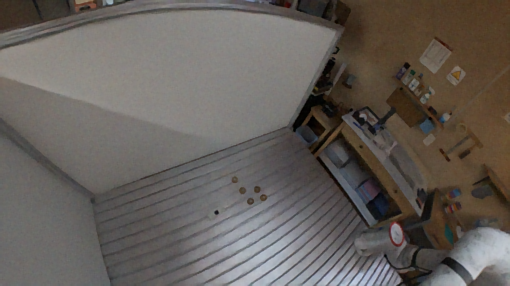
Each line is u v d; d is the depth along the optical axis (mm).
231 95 569
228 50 422
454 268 152
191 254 501
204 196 661
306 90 823
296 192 765
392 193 1146
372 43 1393
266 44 470
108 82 292
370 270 544
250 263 526
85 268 267
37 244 160
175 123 521
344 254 596
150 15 247
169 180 662
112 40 235
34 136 219
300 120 1984
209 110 567
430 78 990
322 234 649
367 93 1655
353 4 1365
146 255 457
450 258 174
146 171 615
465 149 807
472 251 144
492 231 136
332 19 1378
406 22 990
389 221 1186
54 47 161
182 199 627
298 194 760
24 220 153
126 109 373
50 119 233
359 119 1427
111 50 248
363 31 1421
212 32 356
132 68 308
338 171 1775
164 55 334
